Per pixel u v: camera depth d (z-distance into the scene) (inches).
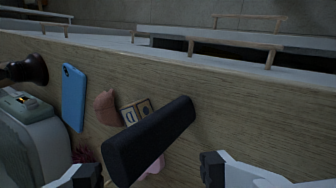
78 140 15.61
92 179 3.12
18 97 16.58
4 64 17.86
